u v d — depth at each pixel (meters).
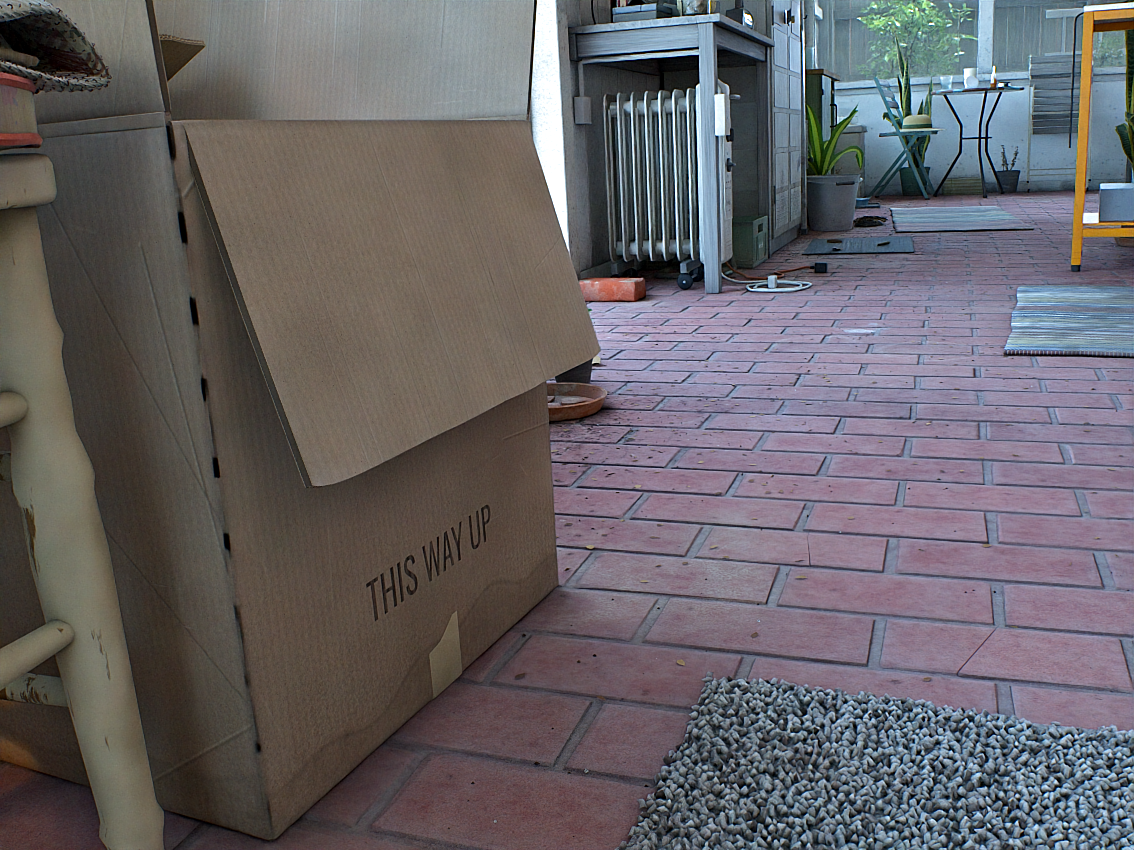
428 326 0.759
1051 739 0.762
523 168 0.947
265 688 0.689
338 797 0.757
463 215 0.838
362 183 0.733
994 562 1.103
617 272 3.337
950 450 1.498
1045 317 2.451
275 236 0.641
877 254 3.993
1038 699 0.833
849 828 0.677
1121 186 3.294
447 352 0.773
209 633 0.677
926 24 8.758
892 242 4.333
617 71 3.585
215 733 0.699
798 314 2.717
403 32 1.042
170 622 0.690
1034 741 0.758
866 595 1.044
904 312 2.672
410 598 0.842
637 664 0.931
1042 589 1.031
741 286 3.302
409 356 0.735
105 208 0.622
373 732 0.805
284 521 0.697
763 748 0.772
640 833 0.683
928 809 0.694
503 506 0.980
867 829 0.679
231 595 0.660
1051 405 1.708
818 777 0.735
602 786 0.753
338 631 0.757
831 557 1.142
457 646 0.915
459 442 0.901
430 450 0.860
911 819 0.681
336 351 0.665
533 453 1.031
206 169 0.605
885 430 1.620
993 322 2.470
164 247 0.610
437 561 0.877
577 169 3.238
